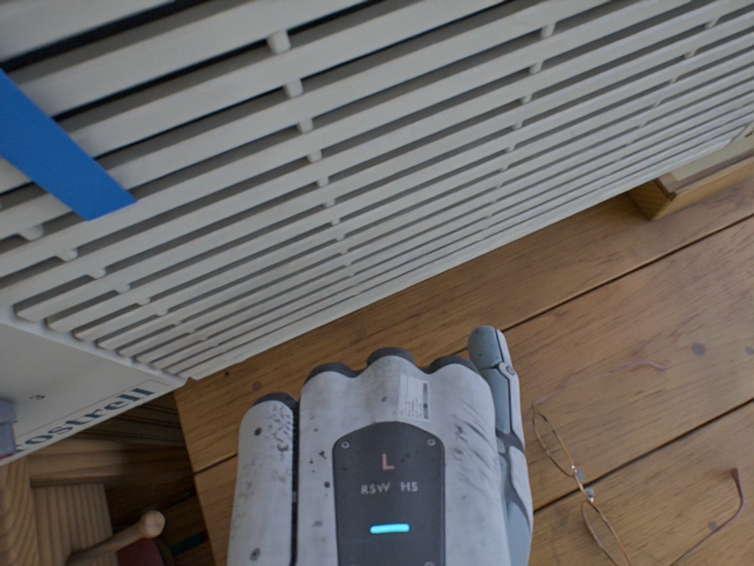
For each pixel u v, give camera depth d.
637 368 0.408
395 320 0.439
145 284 0.147
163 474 0.543
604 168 0.225
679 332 0.418
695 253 0.446
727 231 0.452
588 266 0.448
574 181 0.223
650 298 0.432
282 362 0.430
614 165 0.226
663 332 0.419
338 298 0.224
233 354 0.230
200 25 0.083
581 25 0.127
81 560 0.364
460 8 0.103
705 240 0.450
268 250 0.163
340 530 0.102
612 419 0.394
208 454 0.403
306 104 0.109
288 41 0.095
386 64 0.110
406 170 0.157
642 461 0.380
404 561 0.095
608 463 0.381
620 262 0.447
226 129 0.106
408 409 0.129
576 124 0.175
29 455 0.354
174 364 0.214
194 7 0.092
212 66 0.095
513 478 0.124
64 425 0.217
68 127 0.092
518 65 0.129
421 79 0.123
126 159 0.103
